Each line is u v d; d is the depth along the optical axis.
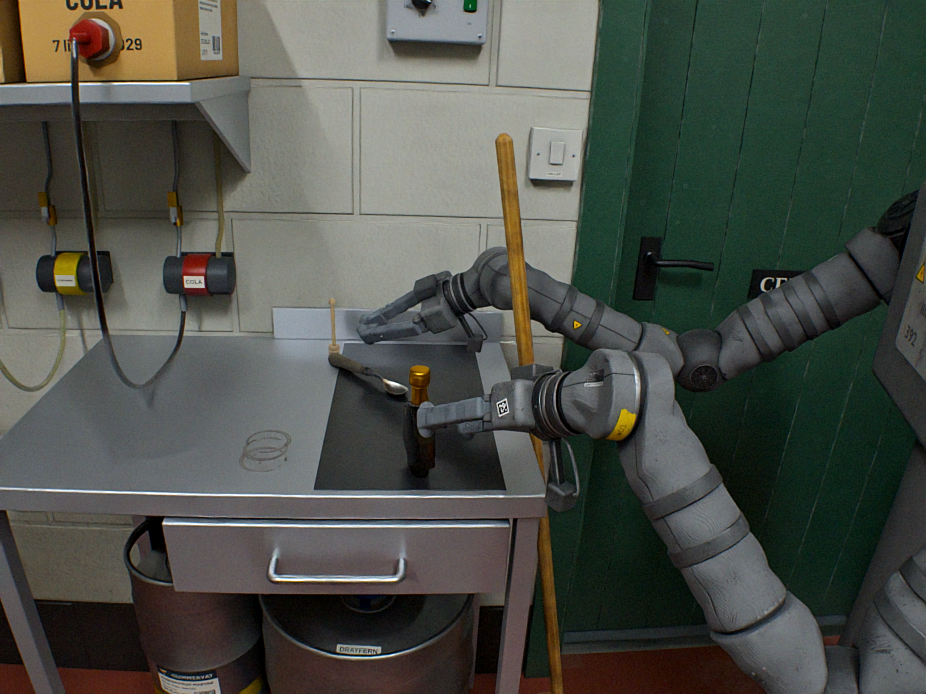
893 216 0.880
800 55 1.244
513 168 0.863
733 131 1.293
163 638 1.147
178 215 1.117
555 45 1.095
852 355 1.511
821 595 1.807
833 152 1.323
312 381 1.089
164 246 1.174
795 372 1.516
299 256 1.200
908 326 0.777
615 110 1.125
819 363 1.512
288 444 0.908
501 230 1.211
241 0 1.030
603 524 1.639
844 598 1.821
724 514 0.573
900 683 0.495
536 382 0.680
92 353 1.141
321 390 1.061
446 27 1.031
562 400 0.644
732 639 0.559
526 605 0.914
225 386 1.056
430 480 0.847
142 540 1.357
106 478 0.809
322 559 0.837
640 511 1.633
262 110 1.098
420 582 0.863
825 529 1.711
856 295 0.908
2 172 1.097
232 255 1.178
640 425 0.596
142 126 1.090
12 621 0.866
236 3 1.012
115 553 1.421
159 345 1.187
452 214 1.193
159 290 1.204
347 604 1.194
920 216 0.781
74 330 1.222
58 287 1.104
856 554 1.758
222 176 1.134
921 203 0.781
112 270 1.182
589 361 0.643
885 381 0.829
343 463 0.872
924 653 0.488
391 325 1.082
